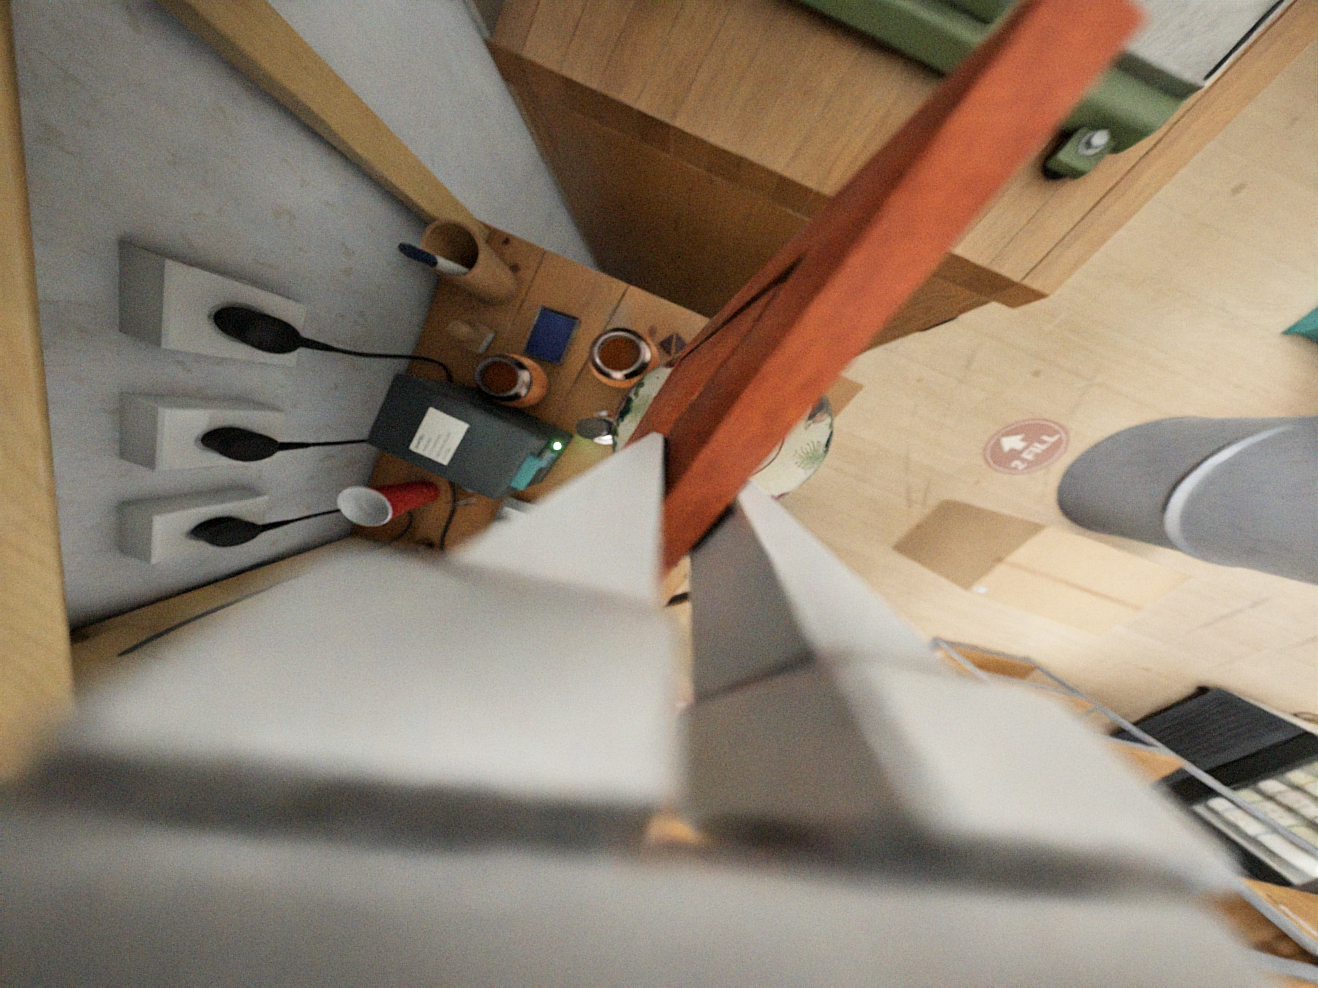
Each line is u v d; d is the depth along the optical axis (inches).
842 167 12.16
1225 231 35.13
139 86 7.21
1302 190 33.50
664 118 12.13
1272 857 45.21
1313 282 35.94
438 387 13.72
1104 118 10.24
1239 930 25.85
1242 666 53.59
